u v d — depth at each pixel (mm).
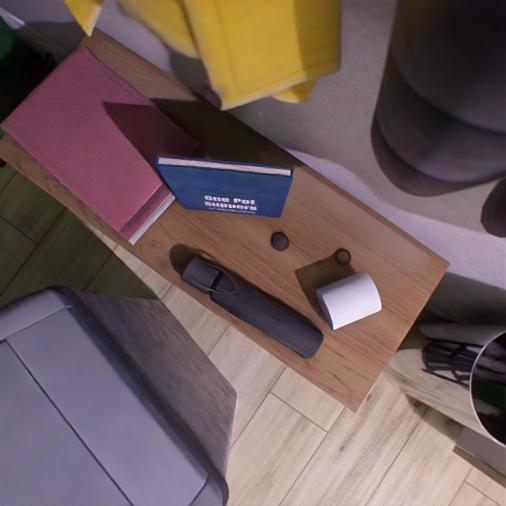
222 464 564
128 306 765
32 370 429
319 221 707
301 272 695
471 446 911
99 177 670
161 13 207
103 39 752
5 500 350
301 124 652
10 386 407
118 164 672
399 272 696
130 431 453
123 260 1159
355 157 637
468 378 659
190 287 691
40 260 1158
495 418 804
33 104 686
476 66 137
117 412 457
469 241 638
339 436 1097
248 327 683
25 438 388
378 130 295
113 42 752
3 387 402
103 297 667
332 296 626
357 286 628
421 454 1091
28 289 1146
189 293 690
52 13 907
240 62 237
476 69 138
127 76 742
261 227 705
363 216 709
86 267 1156
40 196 1183
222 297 643
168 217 707
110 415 450
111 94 691
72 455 404
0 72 1046
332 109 557
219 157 722
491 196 332
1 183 1188
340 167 702
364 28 391
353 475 1084
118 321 641
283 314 641
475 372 981
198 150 701
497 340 861
